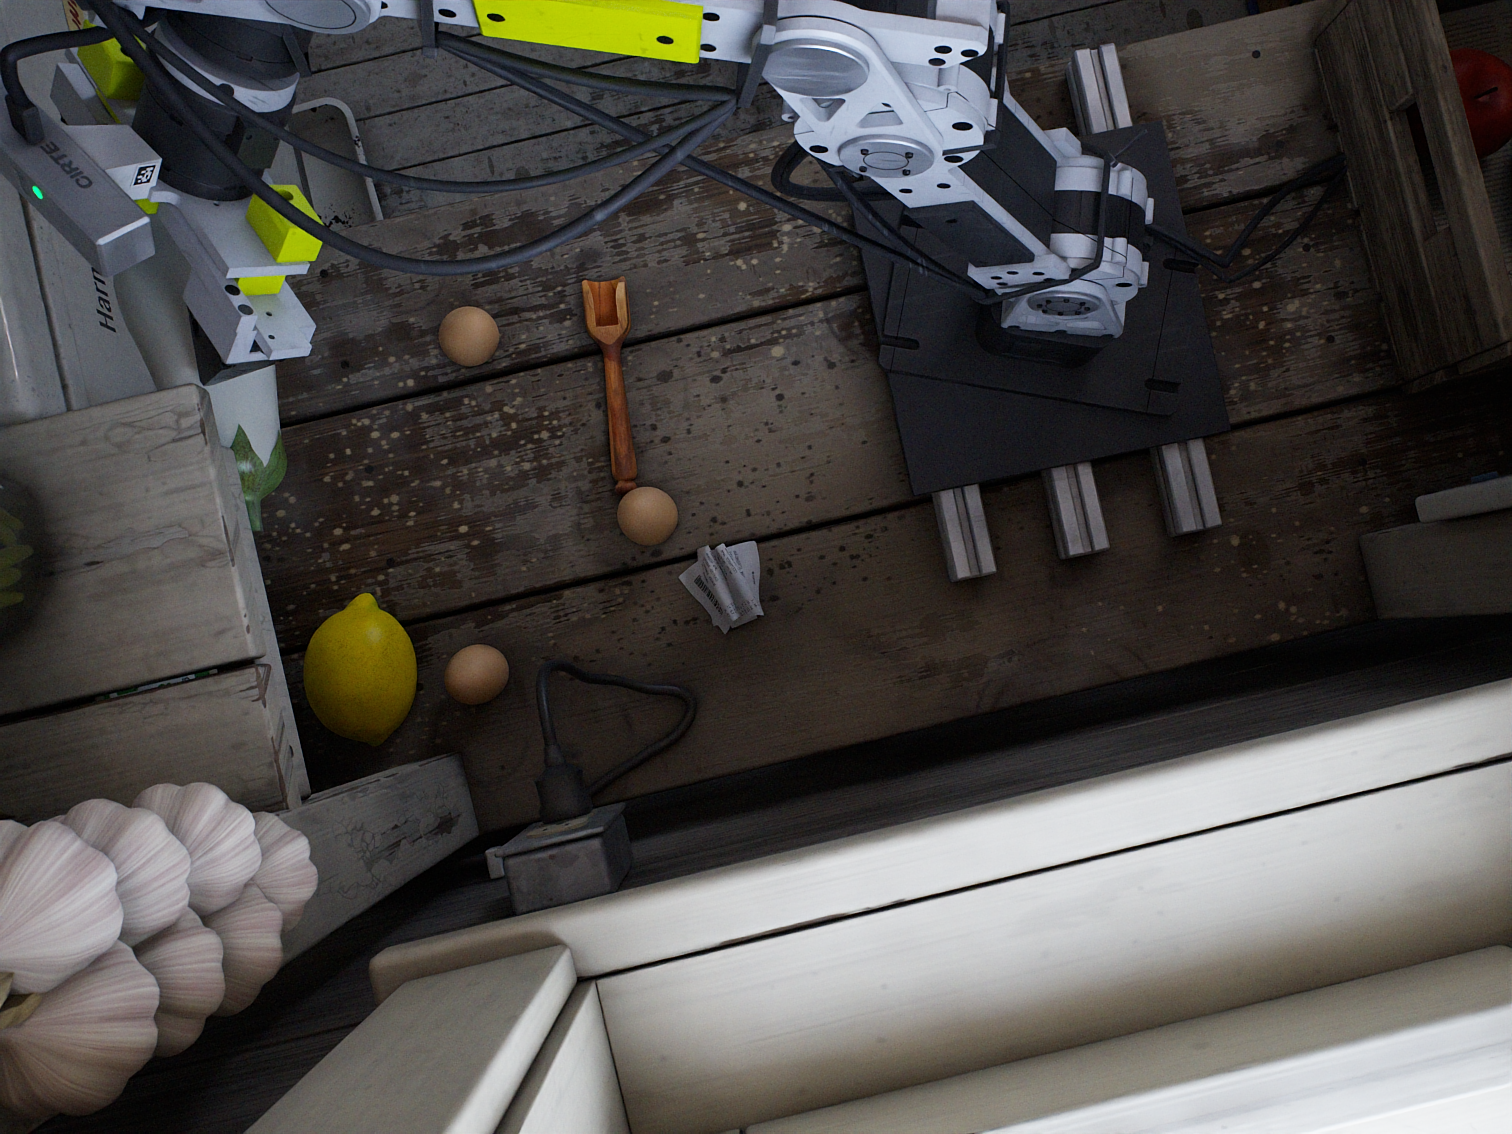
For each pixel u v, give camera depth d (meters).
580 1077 0.441
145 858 0.354
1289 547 0.915
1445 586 0.813
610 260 0.923
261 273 0.569
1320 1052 0.448
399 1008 0.458
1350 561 0.915
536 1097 0.377
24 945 0.302
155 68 0.463
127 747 0.581
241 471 0.660
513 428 0.919
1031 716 1.117
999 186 0.630
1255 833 0.510
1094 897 0.509
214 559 0.584
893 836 0.512
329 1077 0.385
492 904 0.775
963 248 0.667
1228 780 0.511
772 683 0.912
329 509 0.916
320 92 1.822
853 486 0.917
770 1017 0.507
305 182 1.698
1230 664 1.158
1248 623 0.913
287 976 0.692
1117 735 0.866
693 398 0.919
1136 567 0.915
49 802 0.580
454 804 0.857
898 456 0.918
